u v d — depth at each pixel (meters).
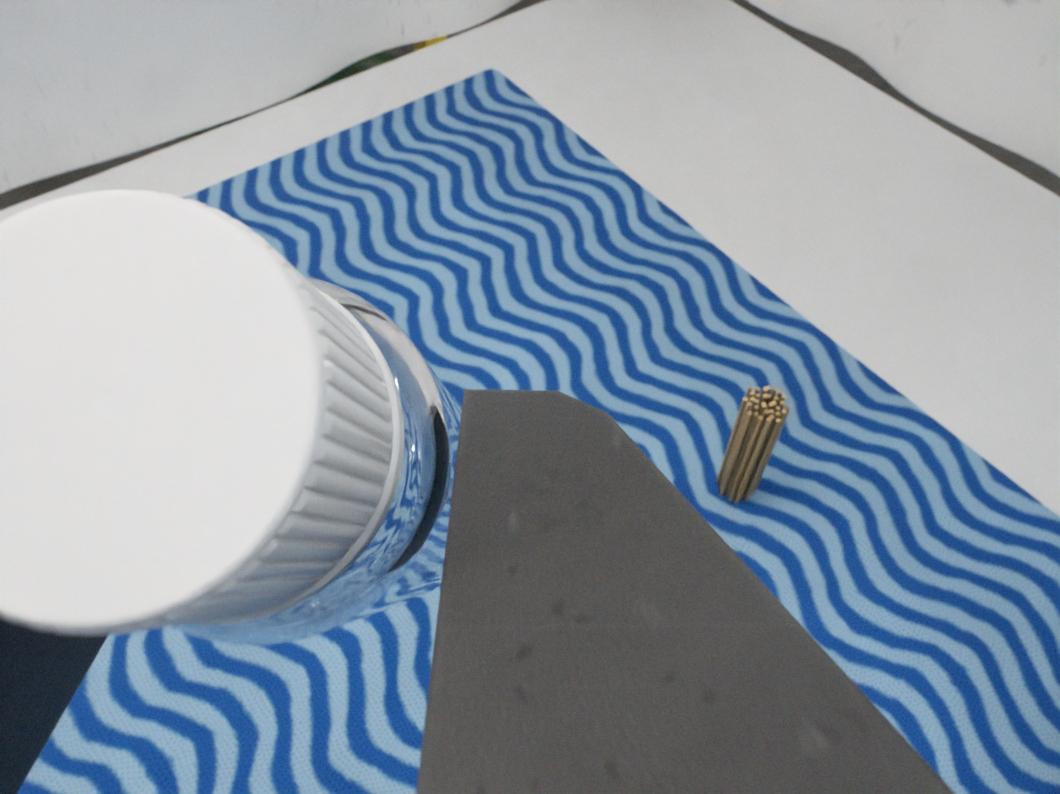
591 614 0.066
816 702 0.059
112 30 0.476
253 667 0.342
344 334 0.071
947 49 0.538
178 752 0.323
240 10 0.506
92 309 0.062
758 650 0.063
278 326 0.061
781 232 0.496
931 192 0.519
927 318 0.459
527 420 0.091
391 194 0.508
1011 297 0.469
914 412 0.421
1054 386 0.434
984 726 0.334
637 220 0.499
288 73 0.551
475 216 0.498
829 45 2.188
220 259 0.062
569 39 0.609
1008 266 0.483
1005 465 0.406
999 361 0.443
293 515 0.061
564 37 0.610
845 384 0.431
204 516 0.059
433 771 0.054
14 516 0.060
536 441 0.087
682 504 0.078
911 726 0.333
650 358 0.438
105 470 0.060
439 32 0.605
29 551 0.059
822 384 0.431
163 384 0.061
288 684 0.338
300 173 0.517
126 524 0.059
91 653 0.095
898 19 0.562
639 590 0.068
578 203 0.506
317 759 0.322
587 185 0.516
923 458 0.406
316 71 0.567
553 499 0.079
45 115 0.488
